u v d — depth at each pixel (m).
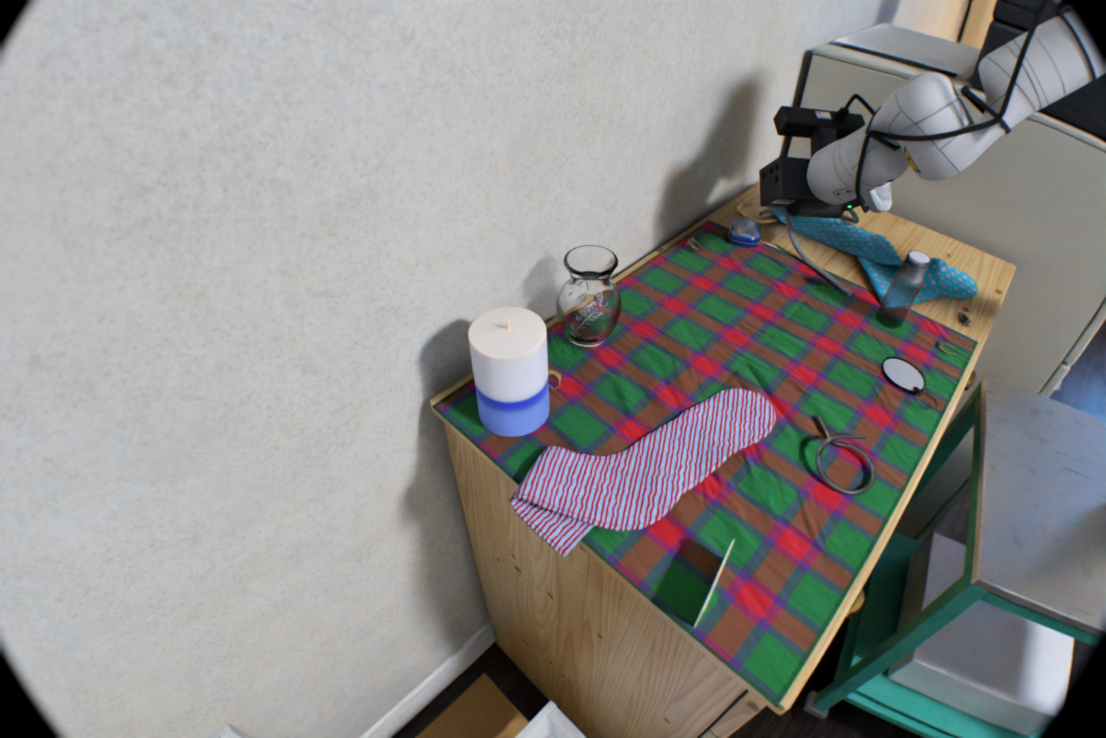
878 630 0.930
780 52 0.820
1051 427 0.713
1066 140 0.658
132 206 0.312
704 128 0.764
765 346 0.646
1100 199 0.656
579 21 0.502
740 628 0.411
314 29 0.341
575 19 0.497
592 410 0.577
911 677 0.829
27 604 0.362
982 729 0.781
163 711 0.530
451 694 1.067
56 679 0.407
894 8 1.115
